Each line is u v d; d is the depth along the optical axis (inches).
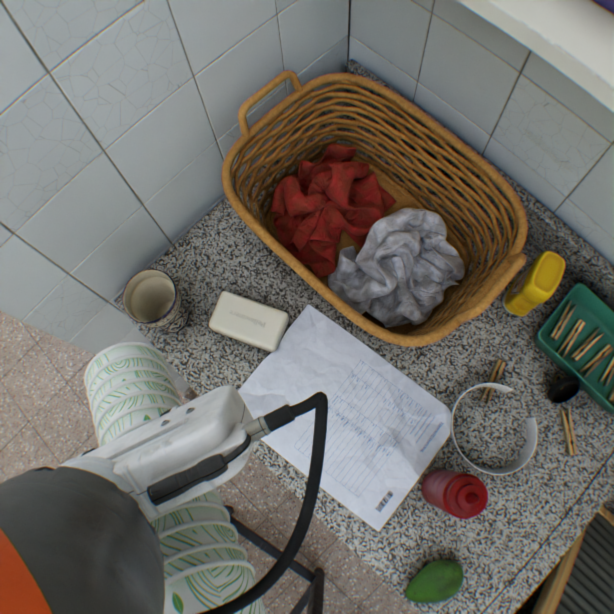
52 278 27.21
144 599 6.36
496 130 28.89
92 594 5.28
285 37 27.78
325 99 36.71
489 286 24.94
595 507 27.49
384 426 29.59
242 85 28.21
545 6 13.07
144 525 8.52
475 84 27.30
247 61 26.92
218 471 9.86
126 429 14.80
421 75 30.29
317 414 10.86
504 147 29.54
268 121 28.49
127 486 10.69
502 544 27.25
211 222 33.94
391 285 28.72
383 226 30.27
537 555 26.91
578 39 12.67
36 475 8.09
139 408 15.41
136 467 10.35
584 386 28.78
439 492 23.60
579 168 25.76
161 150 26.99
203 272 32.92
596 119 22.37
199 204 34.10
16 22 15.29
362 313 30.54
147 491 9.82
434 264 31.02
